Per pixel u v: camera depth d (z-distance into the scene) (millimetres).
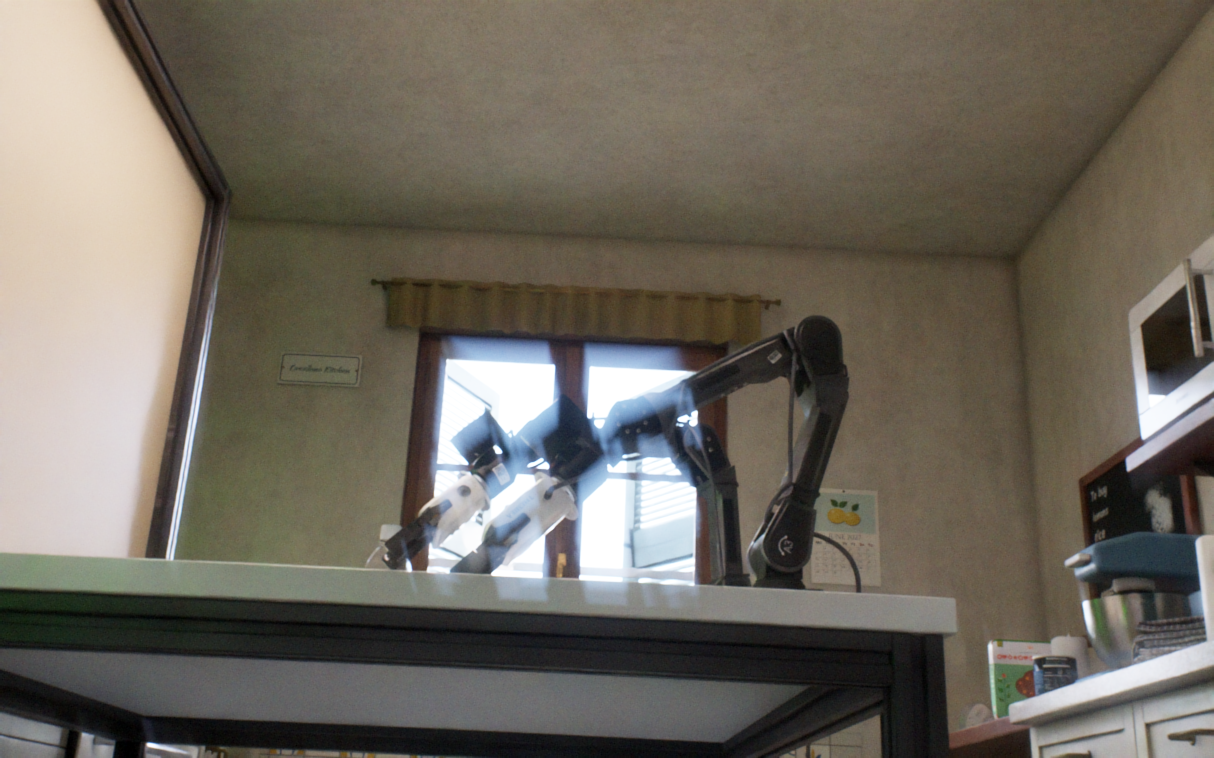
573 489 1593
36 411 1909
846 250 4339
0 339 1780
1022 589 3945
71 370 2030
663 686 1589
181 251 2544
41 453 1935
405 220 4276
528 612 1134
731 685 1548
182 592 1129
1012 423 4135
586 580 1141
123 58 2184
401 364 4157
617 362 4199
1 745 2115
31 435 1896
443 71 3440
